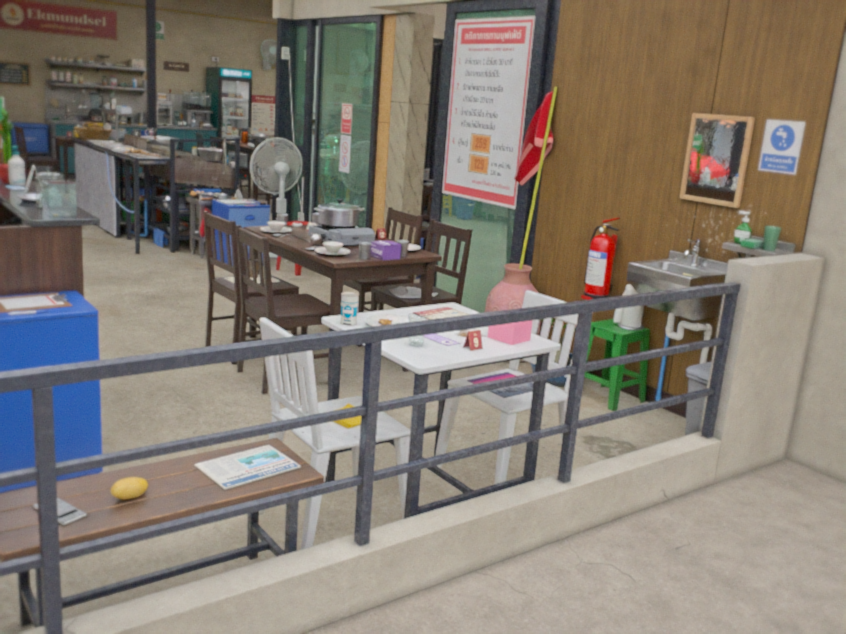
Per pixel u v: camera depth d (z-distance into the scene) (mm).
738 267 3604
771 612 2841
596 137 4967
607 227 4794
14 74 12499
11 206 3657
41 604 2194
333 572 2556
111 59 13276
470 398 4669
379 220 7639
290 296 4836
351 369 5004
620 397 4872
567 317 3595
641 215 4747
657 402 3473
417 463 2722
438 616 2681
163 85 13865
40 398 1932
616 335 4590
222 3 14111
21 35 12435
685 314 4296
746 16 4104
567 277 5270
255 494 2499
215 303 6261
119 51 13318
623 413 3333
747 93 4138
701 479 3735
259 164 7942
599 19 4865
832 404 3949
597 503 3300
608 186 4926
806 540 3354
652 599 2865
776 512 3577
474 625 2648
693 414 4241
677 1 4420
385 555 2671
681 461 3596
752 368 3759
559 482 3213
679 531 3349
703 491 3725
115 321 5613
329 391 3395
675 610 2811
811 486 3862
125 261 7442
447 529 2816
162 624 2237
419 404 2879
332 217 4929
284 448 2819
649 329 4712
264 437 3943
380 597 2705
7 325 3051
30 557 2036
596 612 2766
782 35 3962
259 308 4525
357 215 5005
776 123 4025
